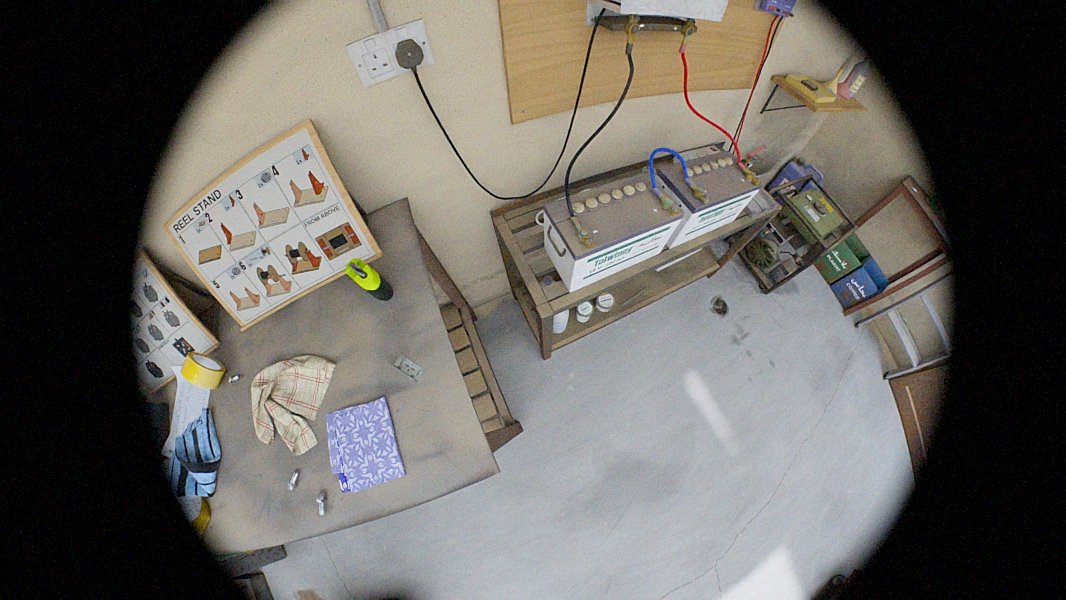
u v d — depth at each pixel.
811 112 1.040
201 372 0.385
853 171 1.144
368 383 0.465
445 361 0.481
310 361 0.463
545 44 0.455
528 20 0.398
